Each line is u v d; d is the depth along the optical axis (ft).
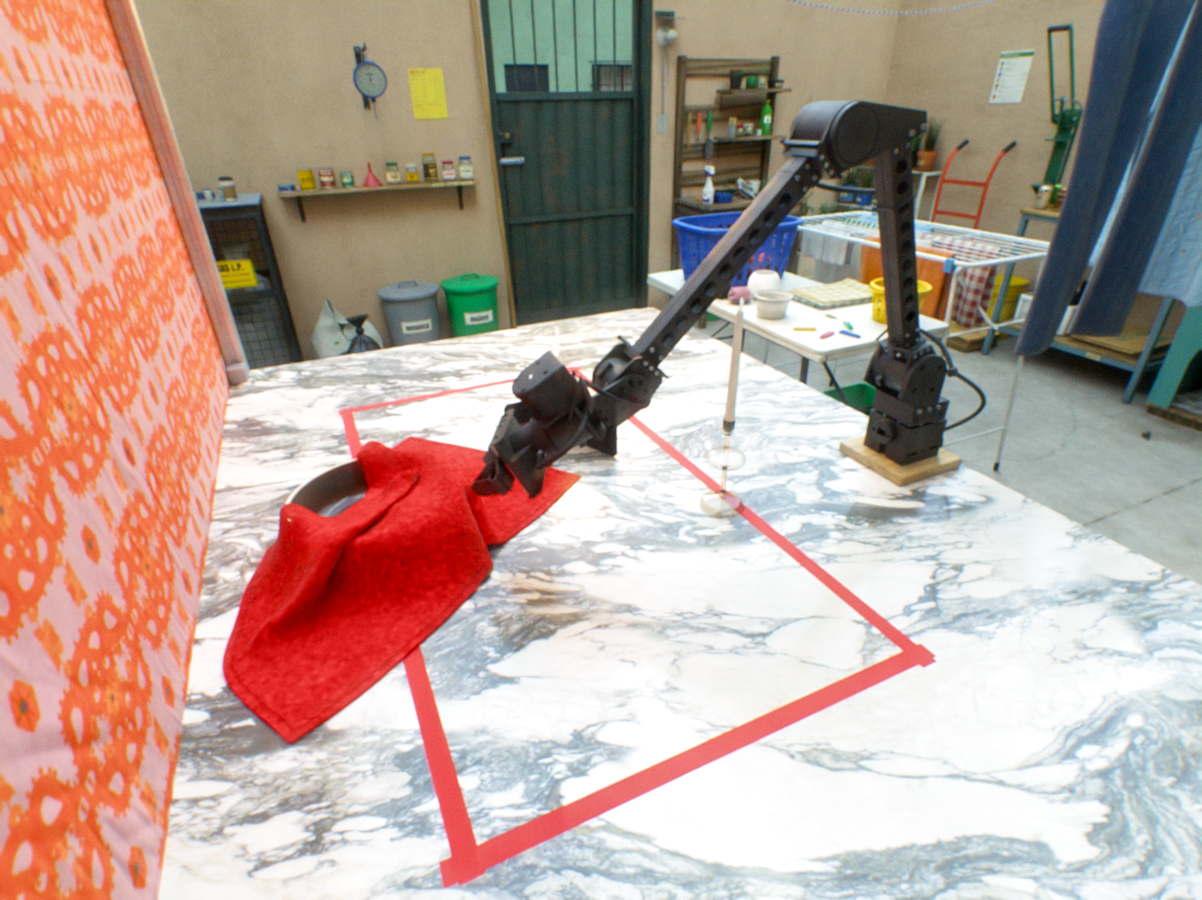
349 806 1.825
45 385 1.699
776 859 1.675
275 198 11.250
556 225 13.979
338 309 12.504
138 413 2.416
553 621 2.464
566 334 5.552
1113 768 1.882
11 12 2.126
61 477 1.660
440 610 2.513
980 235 8.155
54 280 1.932
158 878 1.648
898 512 3.067
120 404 2.243
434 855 1.701
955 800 1.806
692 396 4.327
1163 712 2.049
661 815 1.784
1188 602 2.488
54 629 1.444
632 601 2.555
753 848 1.701
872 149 2.415
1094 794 1.813
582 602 2.555
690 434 3.831
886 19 14.660
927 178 14.992
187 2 9.663
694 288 2.528
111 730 1.593
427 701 2.142
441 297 13.238
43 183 2.036
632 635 2.391
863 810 1.786
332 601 2.534
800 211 14.211
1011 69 12.760
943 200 14.742
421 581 2.589
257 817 1.802
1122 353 10.581
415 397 4.401
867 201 15.463
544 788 1.862
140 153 3.580
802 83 14.494
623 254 14.957
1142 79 4.440
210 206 9.712
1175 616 2.423
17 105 1.981
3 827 1.117
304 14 10.299
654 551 2.837
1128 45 4.202
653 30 12.658
